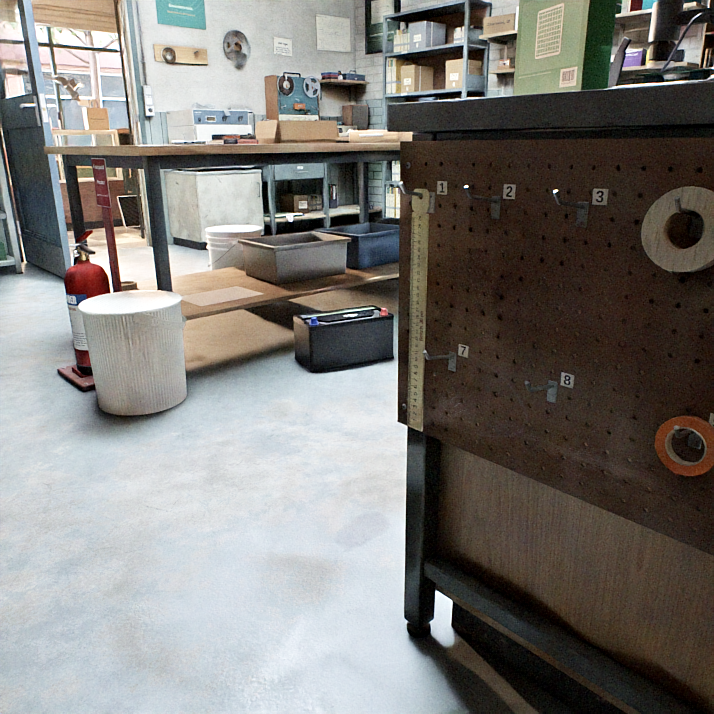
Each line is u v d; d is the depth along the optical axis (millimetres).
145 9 4763
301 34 5720
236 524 1399
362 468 1634
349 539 1342
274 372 2325
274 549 1311
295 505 1470
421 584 1031
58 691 975
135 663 1026
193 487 1551
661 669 785
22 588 1203
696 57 4022
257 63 5491
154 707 946
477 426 836
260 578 1224
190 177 4842
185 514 1438
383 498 1495
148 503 1484
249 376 2288
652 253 582
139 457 1703
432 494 991
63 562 1277
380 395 2104
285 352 2546
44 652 1051
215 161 2194
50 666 1022
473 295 793
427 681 987
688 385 621
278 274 2773
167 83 5003
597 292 669
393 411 1978
